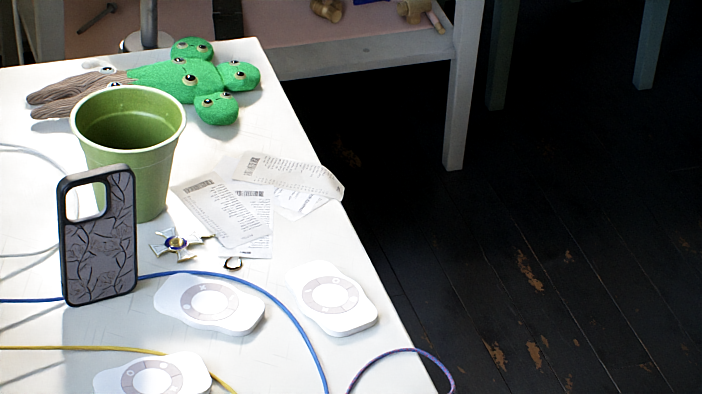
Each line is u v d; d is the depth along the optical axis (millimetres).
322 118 3353
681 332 2935
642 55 3452
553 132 3363
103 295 1777
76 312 1766
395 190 3191
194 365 1699
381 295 1814
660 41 3434
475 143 3320
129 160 1806
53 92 2032
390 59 3067
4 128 2001
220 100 2026
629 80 3518
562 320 2941
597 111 3426
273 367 1721
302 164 1980
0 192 1909
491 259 3054
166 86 2033
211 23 3120
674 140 3366
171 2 3166
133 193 1720
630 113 3428
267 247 1862
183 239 1856
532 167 3271
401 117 3371
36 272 1810
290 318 1776
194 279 1803
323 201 1930
